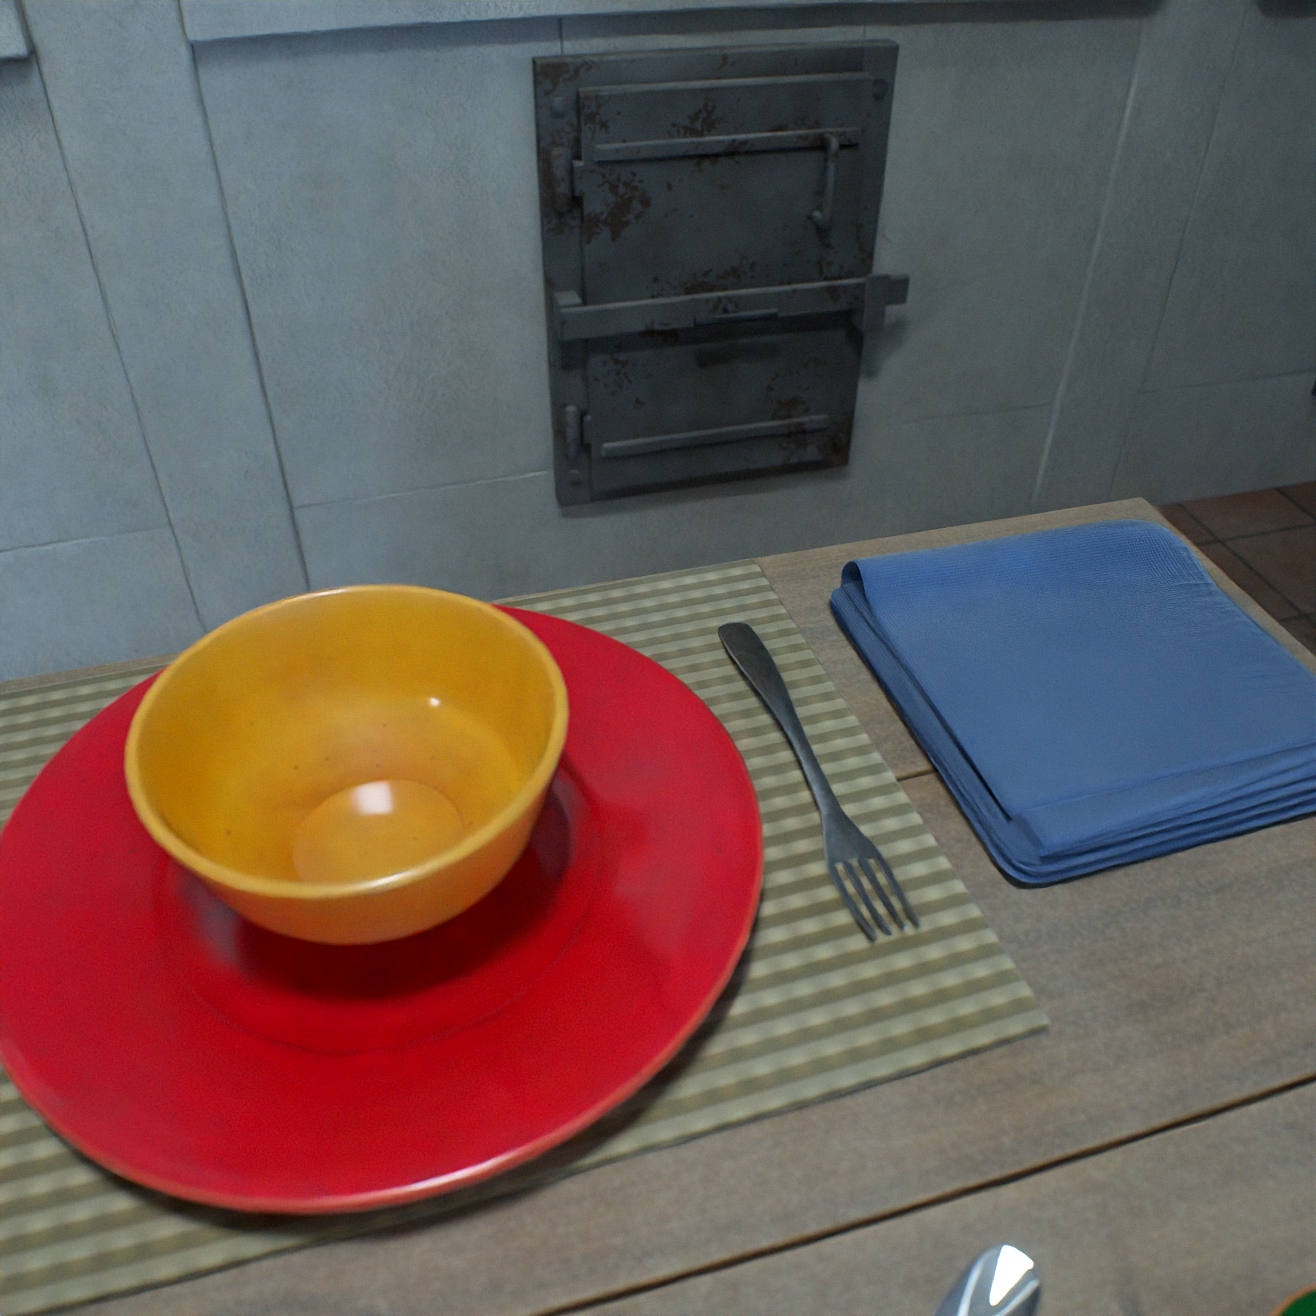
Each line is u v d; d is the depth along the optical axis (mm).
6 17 1101
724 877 407
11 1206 336
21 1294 316
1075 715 484
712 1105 366
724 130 1361
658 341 1513
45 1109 333
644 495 1724
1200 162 1617
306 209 1335
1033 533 566
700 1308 323
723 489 1757
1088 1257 333
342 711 450
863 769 482
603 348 1498
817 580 593
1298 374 1935
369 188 1340
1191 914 431
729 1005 395
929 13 1387
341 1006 383
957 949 413
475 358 1513
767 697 500
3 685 526
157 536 1544
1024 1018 391
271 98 1250
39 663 1614
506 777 427
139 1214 336
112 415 1423
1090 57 1477
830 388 1633
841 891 430
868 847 446
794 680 526
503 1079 352
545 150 1340
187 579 1600
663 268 1451
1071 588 552
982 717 480
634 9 1264
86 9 1142
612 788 455
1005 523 636
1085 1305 323
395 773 448
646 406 1570
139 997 377
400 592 437
